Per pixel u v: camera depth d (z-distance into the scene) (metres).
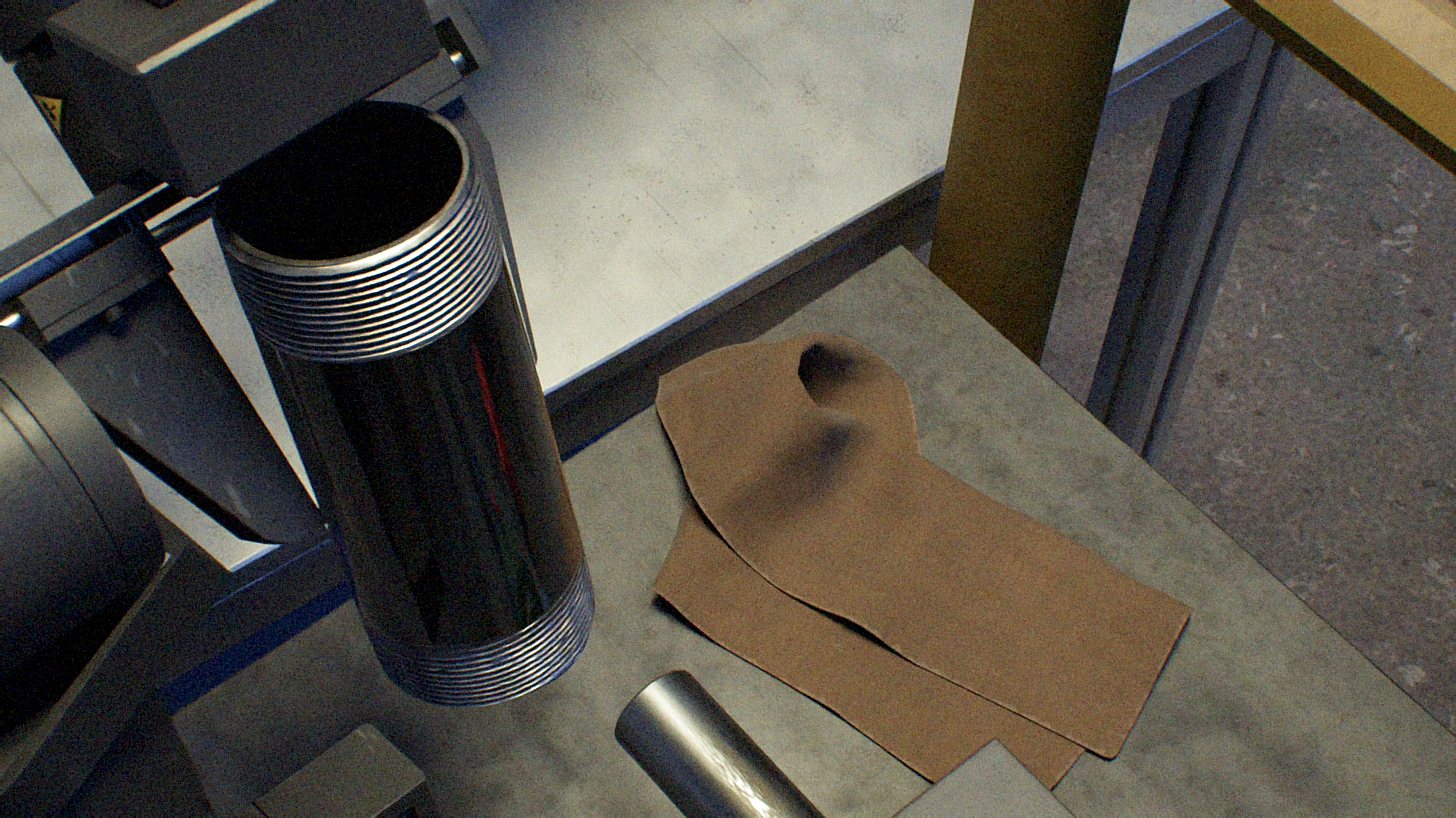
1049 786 0.789
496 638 0.576
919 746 0.798
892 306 0.913
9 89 1.012
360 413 0.517
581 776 0.788
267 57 0.481
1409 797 0.797
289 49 0.483
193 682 1.446
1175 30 1.064
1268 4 0.760
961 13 1.064
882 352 0.900
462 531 0.547
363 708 0.800
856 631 0.824
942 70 1.042
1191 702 0.815
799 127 1.019
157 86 0.467
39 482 0.426
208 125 0.477
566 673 0.811
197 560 0.454
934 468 0.854
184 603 0.456
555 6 1.056
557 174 0.997
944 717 0.806
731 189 0.996
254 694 0.801
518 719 0.800
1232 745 0.806
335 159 0.535
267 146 0.488
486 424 0.532
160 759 0.478
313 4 0.483
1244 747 0.806
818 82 1.035
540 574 0.572
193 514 0.888
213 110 0.477
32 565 0.427
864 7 1.064
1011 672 0.816
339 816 0.545
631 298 0.959
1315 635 0.833
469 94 1.022
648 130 1.014
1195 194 1.218
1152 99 1.095
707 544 0.829
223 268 0.959
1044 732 0.804
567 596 0.588
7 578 0.425
